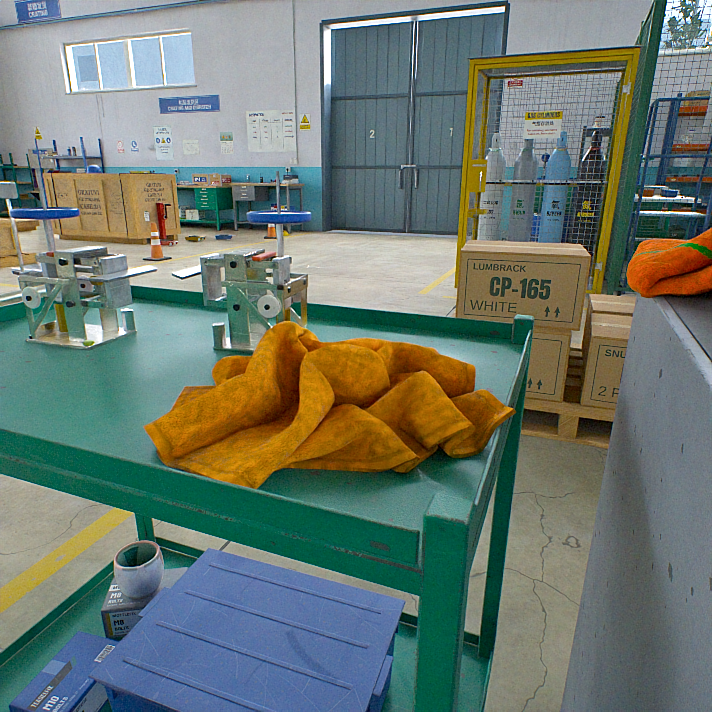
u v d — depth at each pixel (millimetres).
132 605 1022
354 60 9598
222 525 395
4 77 12230
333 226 10697
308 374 487
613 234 5092
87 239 8629
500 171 5127
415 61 9199
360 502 404
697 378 345
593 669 614
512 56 4391
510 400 534
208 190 10222
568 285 2069
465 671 970
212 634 838
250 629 848
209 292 766
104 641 943
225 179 10505
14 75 12105
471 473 445
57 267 741
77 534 1571
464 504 335
